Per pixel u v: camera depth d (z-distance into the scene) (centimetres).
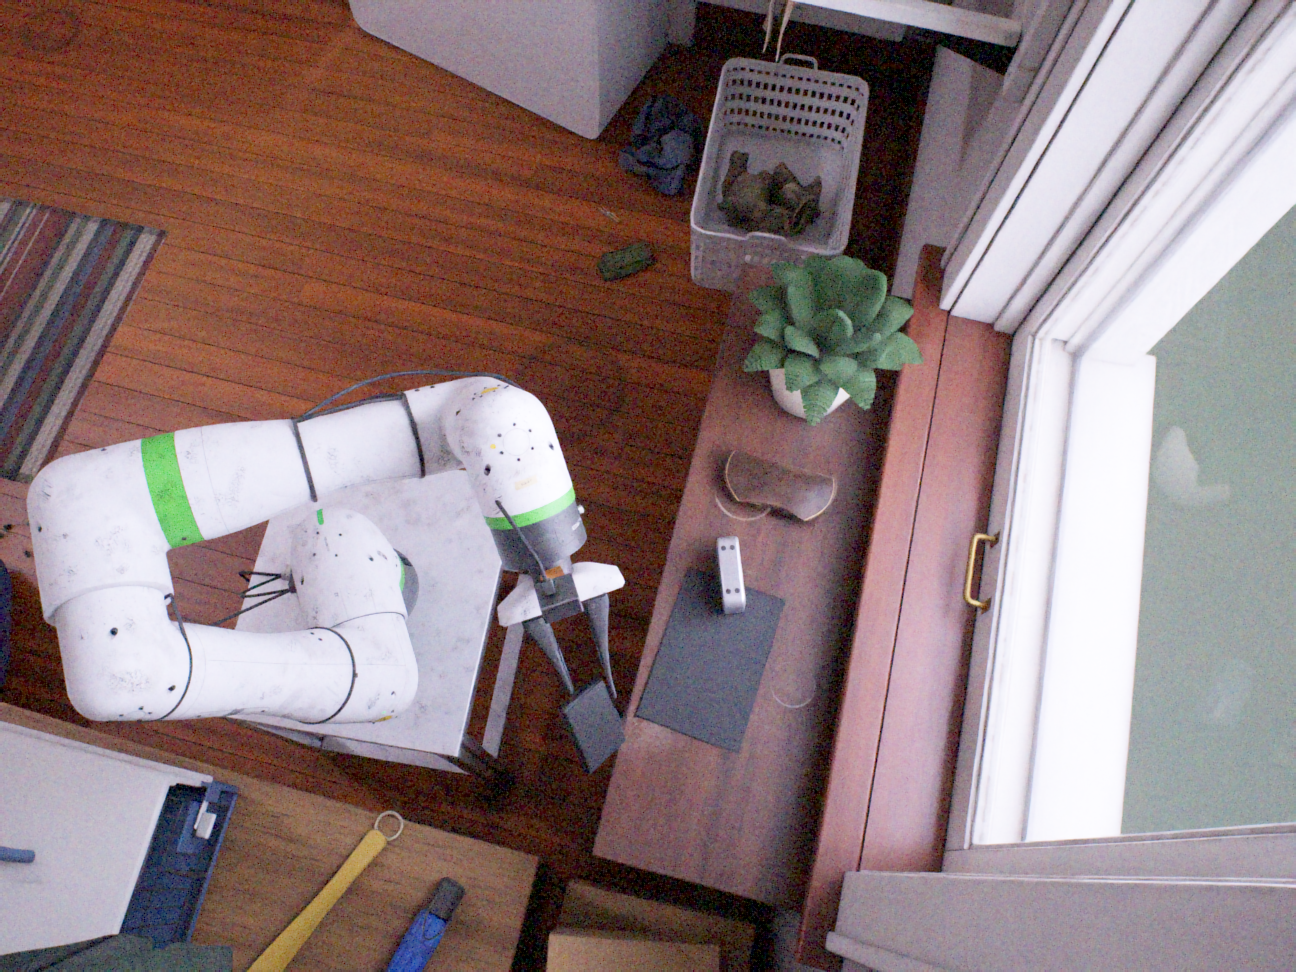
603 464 232.9
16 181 260.6
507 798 205.3
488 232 256.2
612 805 136.3
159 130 267.0
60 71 274.6
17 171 261.8
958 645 137.3
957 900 82.3
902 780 130.6
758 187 242.6
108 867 130.8
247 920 153.9
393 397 110.2
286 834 158.7
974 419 150.0
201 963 110.8
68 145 265.0
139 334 243.9
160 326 244.8
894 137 269.2
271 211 257.9
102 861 131.1
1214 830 70.1
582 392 239.8
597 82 244.5
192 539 105.2
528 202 259.8
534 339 245.0
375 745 195.4
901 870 126.5
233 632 109.5
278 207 258.1
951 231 172.7
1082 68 108.4
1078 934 59.3
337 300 248.2
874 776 130.8
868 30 251.1
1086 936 58.3
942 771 131.1
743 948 169.2
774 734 140.1
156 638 97.2
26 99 270.9
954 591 140.1
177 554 223.5
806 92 274.5
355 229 255.9
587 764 114.8
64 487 98.6
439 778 206.5
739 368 161.4
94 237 253.6
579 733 112.9
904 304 143.9
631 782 137.5
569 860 201.1
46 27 280.6
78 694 92.7
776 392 154.6
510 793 205.6
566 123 265.3
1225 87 98.3
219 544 224.5
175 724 209.7
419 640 155.7
